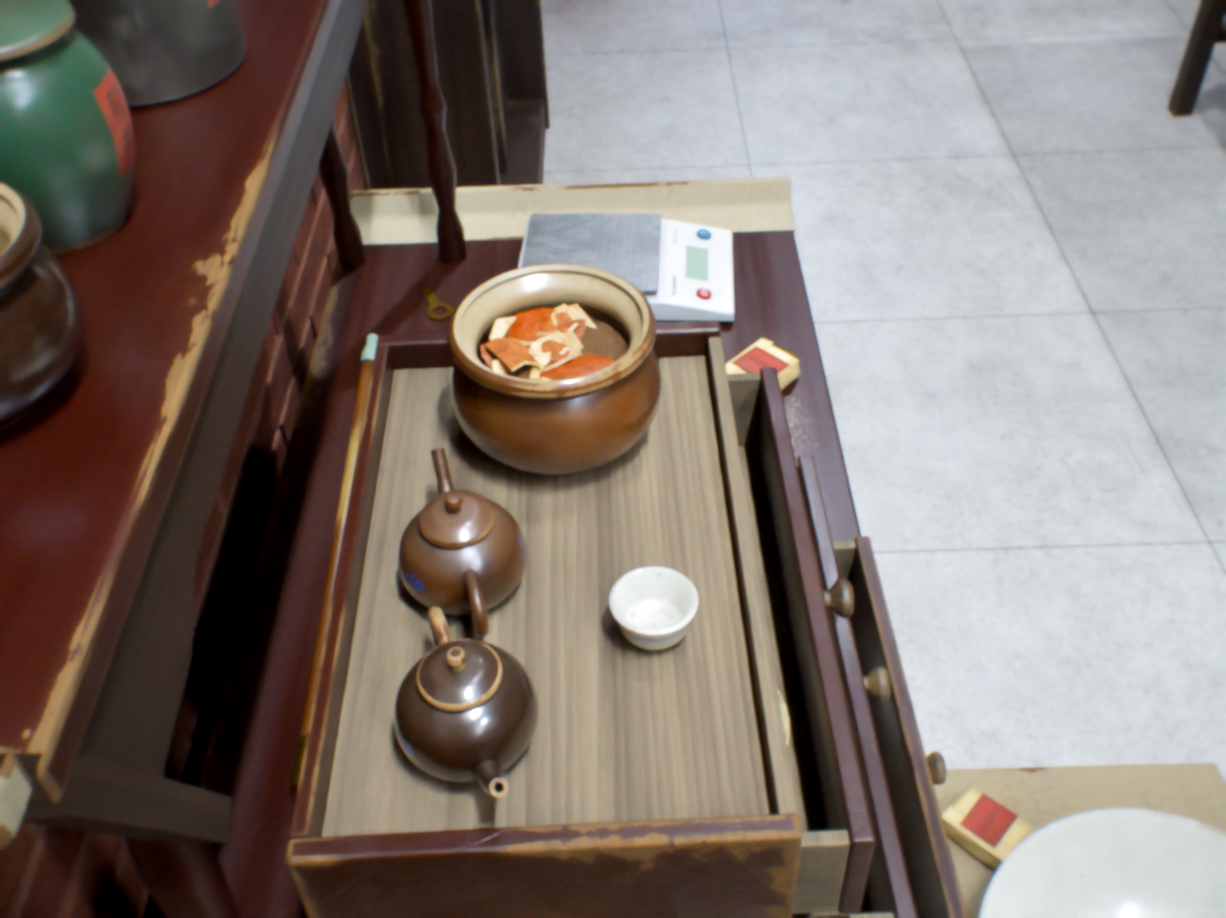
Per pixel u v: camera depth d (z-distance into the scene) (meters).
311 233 1.189
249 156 0.475
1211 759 1.648
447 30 1.466
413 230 1.174
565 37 3.324
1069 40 3.218
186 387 0.377
